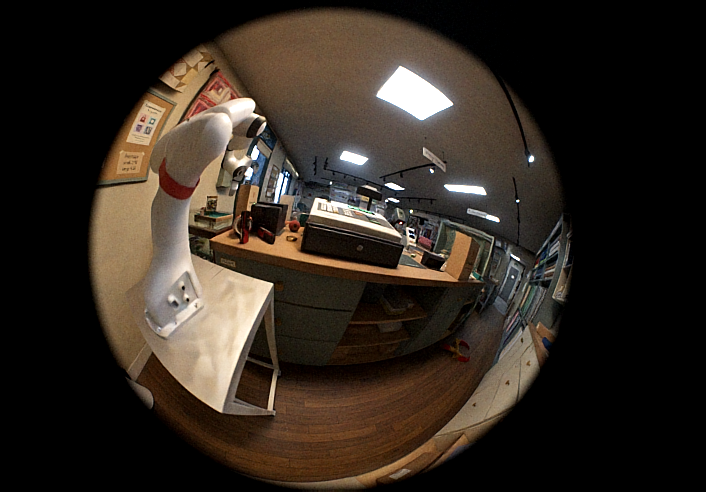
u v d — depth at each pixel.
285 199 0.891
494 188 0.723
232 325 0.184
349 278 0.465
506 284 2.038
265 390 0.424
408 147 1.565
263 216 0.558
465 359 0.514
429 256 0.693
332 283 0.484
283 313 0.512
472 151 0.582
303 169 5.441
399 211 0.851
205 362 0.076
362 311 0.699
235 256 0.419
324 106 1.051
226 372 0.087
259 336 0.560
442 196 2.993
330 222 0.506
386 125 1.204
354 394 0.528
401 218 0.829
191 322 0.124
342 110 1.105
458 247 0.639
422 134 1.018
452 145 0.811
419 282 0.515
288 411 0.308
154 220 0.061
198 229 0.395
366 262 0.549
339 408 0.396
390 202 8.951
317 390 0.545
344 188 5.960
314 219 0.497
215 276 0.289
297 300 0.495
